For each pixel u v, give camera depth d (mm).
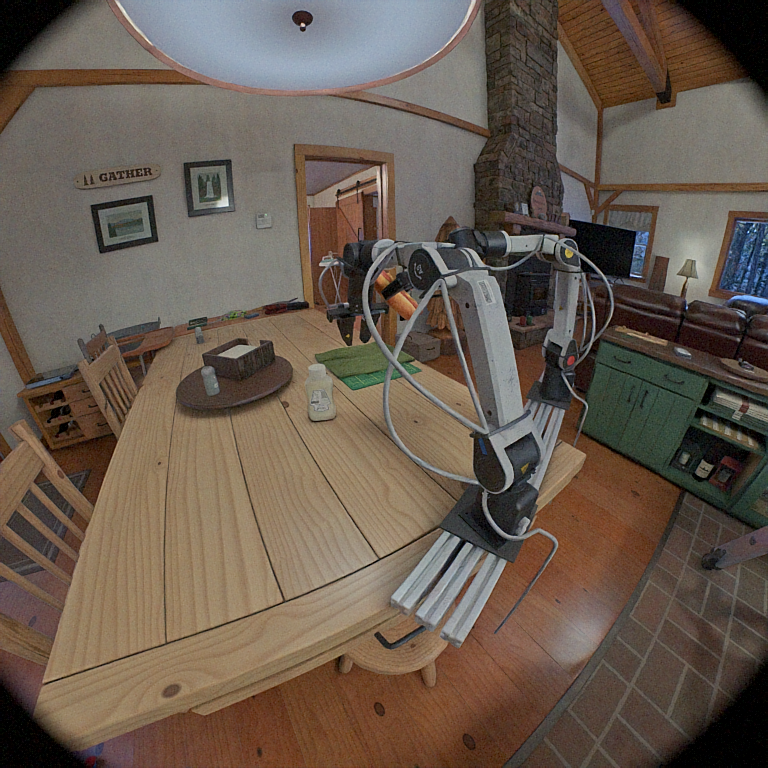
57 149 1238
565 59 3060
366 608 339
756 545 626
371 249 518
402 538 447
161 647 258
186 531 438
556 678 629
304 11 441
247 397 818
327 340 1383
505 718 557
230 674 245
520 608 875
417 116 2492
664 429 1246
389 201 2742
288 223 2382
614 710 510
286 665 288
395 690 665
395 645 369
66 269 1566
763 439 914
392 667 456
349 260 585
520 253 3471
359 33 536
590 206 4688
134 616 286
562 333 686
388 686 677
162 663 241
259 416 796
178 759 447
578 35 2737
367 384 953
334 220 5369
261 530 458
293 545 434
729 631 588
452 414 326
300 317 1838
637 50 2153
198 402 794
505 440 353
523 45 2275
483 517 403
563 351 688
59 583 830
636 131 3543
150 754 443
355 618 325
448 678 687
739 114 2278
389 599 350
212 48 520
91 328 1817
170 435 704
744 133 2319
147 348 1355
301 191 2300
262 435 715
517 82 2453
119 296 1867
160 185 1725
